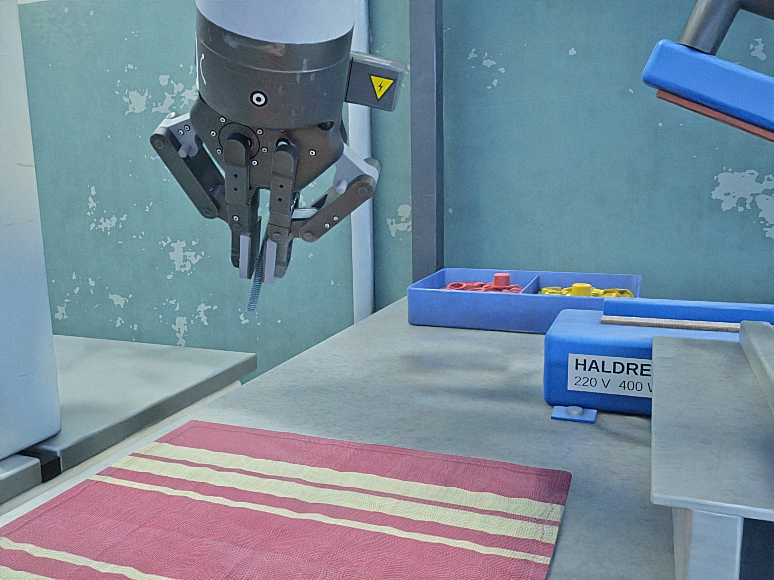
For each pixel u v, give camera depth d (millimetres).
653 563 251
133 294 991
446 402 425
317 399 435
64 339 854
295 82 317
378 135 815
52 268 1039
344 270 862
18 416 505
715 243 704
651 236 725
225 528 279
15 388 502
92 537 274
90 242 1004
